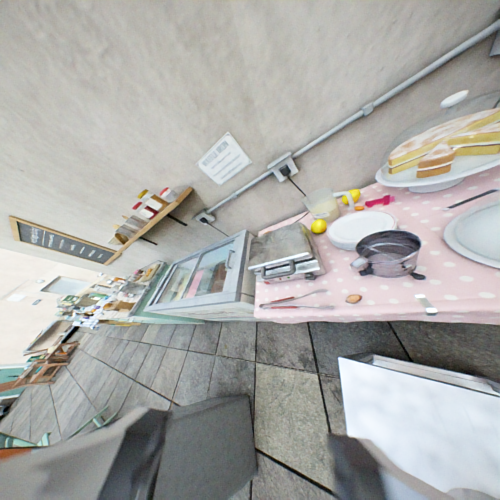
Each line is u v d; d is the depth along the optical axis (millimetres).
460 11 305
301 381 888
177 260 1310
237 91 422
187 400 1240
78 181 712
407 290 343
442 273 326
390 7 306
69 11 328
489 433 249
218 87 417
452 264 326
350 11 311
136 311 1044
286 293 527
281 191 702
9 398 4578
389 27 325
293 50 357
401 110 439
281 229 582
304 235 491
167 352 1787
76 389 2595
